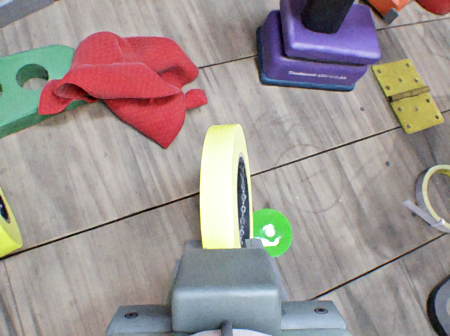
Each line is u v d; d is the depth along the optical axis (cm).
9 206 35.6
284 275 39.7
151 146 40.9
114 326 13.5
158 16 46.4
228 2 49.5
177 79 43.2
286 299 17.3
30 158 37.7
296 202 42.7
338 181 44.7
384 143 48.0
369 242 43.1
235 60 47.3
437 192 47.5
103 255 36.4
